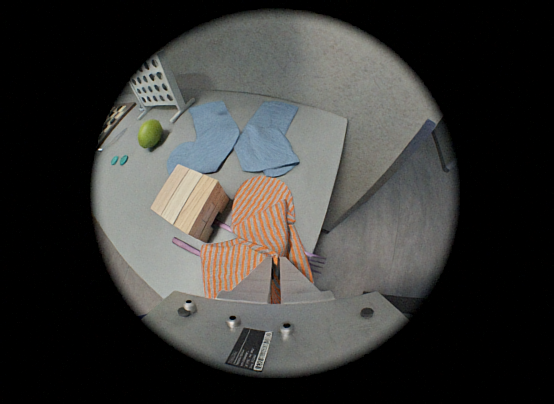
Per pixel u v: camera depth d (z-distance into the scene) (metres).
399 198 1.225
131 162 0.292
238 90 0.389
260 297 0.078
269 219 0.198
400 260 0.988
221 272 0.189
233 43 0.258
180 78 0.391
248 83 0.359
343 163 0.482
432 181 1.311
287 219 0.225
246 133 0.282
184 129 0.326
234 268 0.192
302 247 0.209
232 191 0.256
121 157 0.303
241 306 0.063
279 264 0.146
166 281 0.190
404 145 0.314
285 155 0.267
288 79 0.314
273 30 0.212
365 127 0.338
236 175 0.268
